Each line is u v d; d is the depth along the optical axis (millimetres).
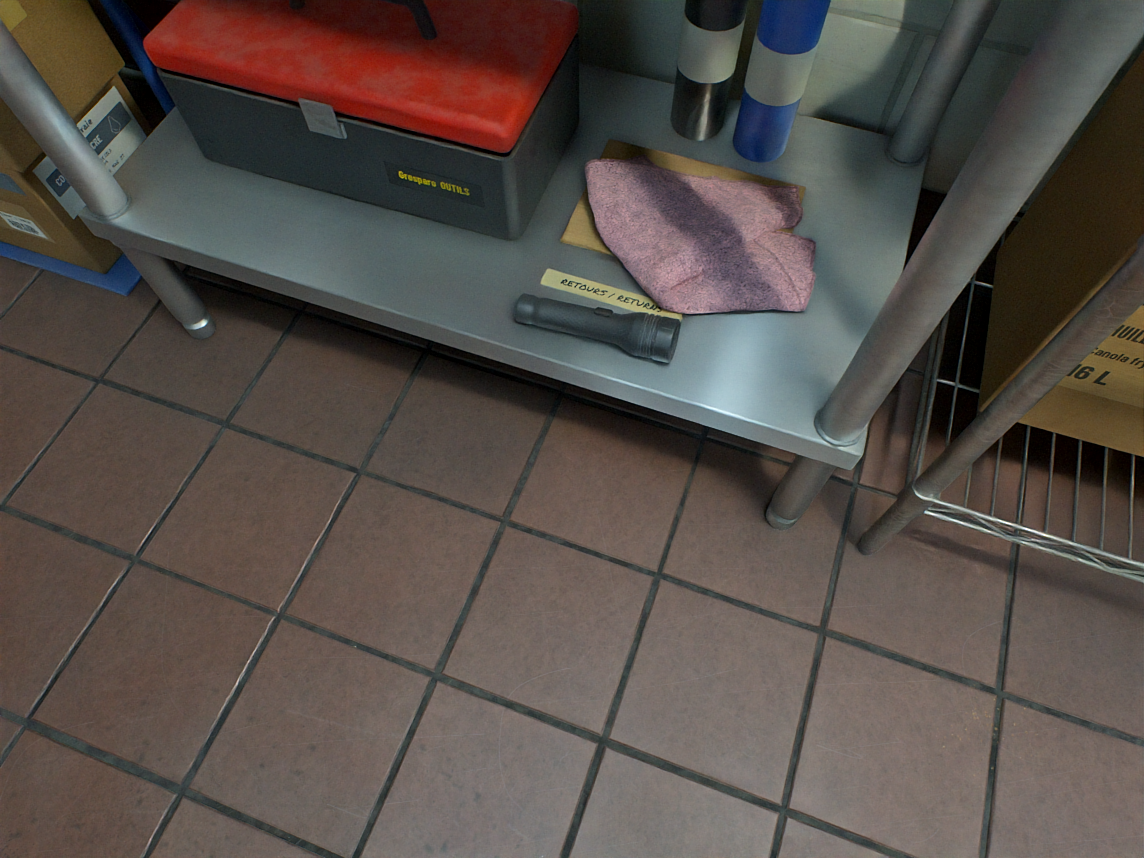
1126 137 638
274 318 1070
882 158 881
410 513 933
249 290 1093
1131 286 461
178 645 858
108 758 806
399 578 894
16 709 825
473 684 838
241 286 1096
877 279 798
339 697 832
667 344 713
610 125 906
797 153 885
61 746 808
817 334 765
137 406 1003
